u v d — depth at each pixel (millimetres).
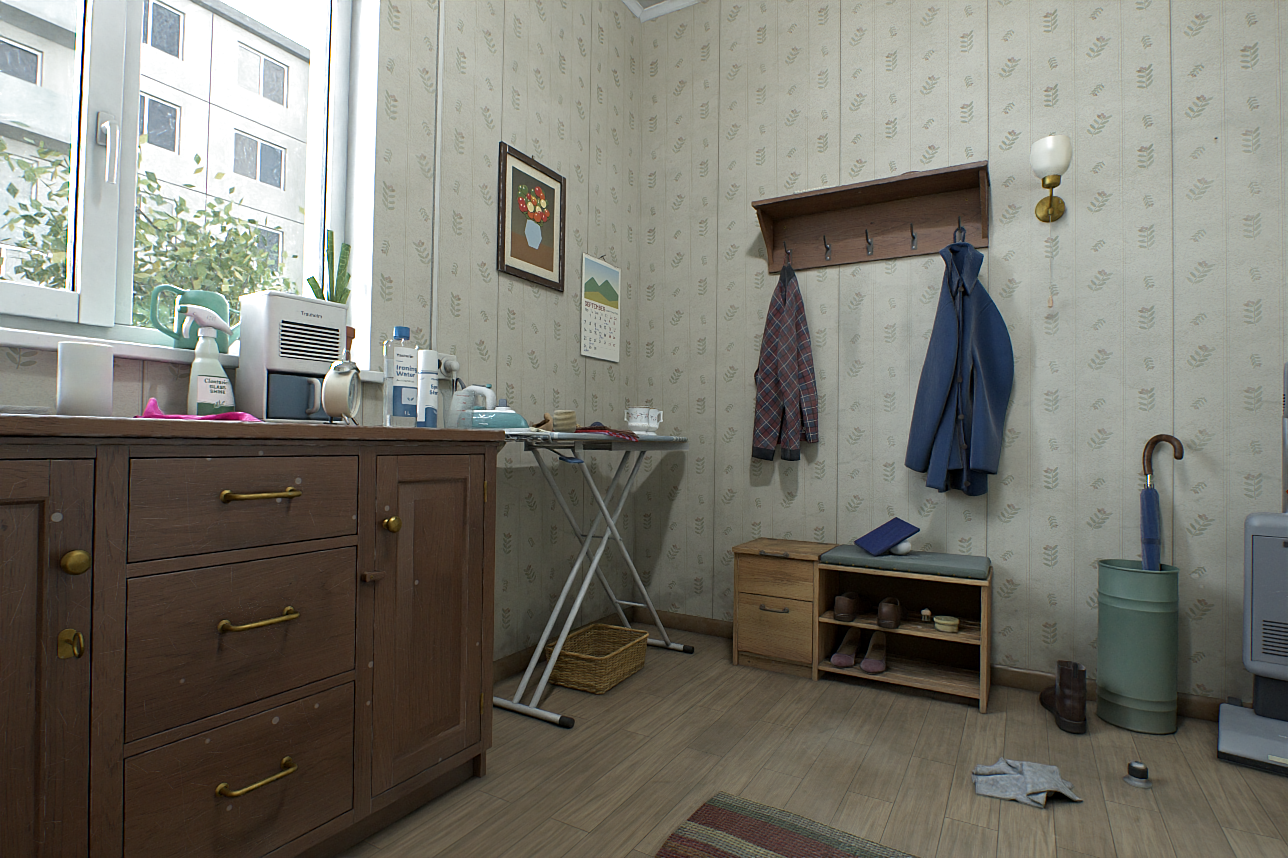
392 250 1889
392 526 1321
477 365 2187
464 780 1596
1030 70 2282
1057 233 2233
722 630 2814
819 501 2630
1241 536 1972
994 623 2306
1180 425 2054
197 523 1035
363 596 1298
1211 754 1768
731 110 2858
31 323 1285
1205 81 2035
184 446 1017
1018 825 1431
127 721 951
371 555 1314
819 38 2666
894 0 2519
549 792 1548
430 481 1455
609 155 2872
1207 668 2006
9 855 838
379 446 1330
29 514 861
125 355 1292
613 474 2914
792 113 2718
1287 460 1854
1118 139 2149
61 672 884
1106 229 2162
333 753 1242
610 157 2879
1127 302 2130
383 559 1340
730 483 2825
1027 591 2257
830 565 2278
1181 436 2052
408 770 1395
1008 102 2316
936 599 2383
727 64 2872
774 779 1624
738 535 2801
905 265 2482
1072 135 2216
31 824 861
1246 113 1984
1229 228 2001
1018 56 2302
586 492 2735
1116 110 2153
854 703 2111
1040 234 2259
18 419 833
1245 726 1771
